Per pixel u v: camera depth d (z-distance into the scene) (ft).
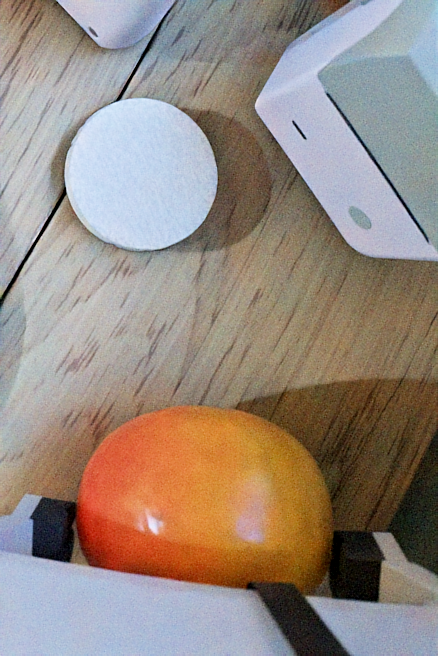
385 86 0.415
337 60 0.467
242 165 0.663
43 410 0.613
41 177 0.659
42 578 0.350
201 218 0.612
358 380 0.617
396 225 0.517
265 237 0.648
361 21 0.461
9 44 0.687
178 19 0.695
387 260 0.643
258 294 0.636
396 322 0.629
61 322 0.630
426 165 0.422
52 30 0.690
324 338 0.626
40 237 0.651
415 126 0.407
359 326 0.629
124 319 0.631
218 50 0.688
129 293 0.636
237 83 0.681
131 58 0.684
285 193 0.657
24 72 0.681
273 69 0.684
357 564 0.396
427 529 0.589
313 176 0.611
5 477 0.599
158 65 0.684
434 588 0.345
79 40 0.688
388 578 0.381
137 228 0.611
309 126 0.565
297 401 0.613
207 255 0.644
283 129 0.614
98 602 0.325
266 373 0.620
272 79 0.623
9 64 0.682
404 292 0.635
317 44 0.540
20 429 0.609
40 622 0.306
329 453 0.602
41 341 0.627
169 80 0.681
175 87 0.679
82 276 0.640
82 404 0.614
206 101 0.676
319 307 0.633
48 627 0.302
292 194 0.657
